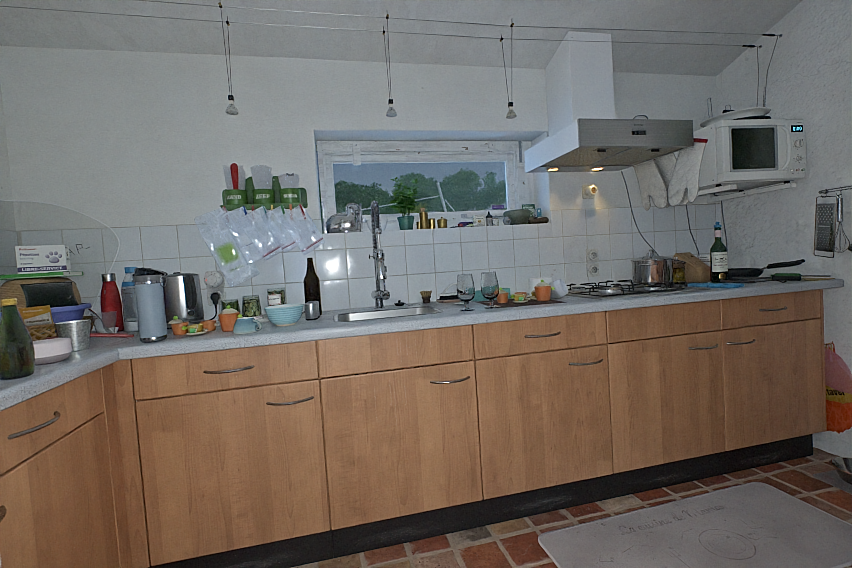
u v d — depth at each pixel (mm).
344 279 2054
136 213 1852
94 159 1810
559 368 1680
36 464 965
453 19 1892
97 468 1201
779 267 2132
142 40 1788
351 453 1503
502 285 2239
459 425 1592
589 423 1717
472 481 1609
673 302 1752
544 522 1681
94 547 1160
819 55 1997
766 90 2245
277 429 1444
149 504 1360
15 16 1617
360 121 2058
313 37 1886
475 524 1670
